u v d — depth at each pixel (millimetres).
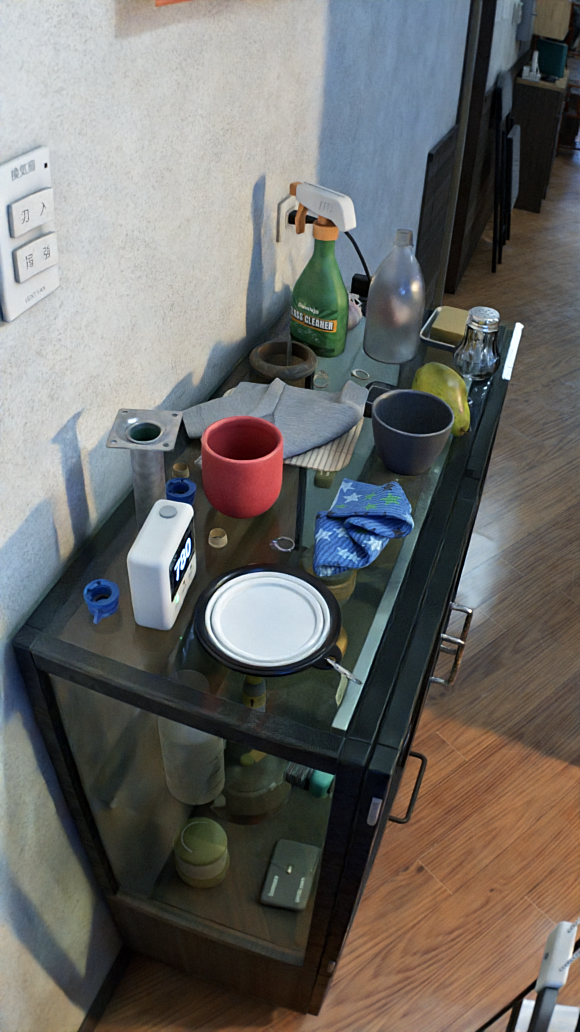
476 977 1237
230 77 810
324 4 1010
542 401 2797
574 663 1853
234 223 942
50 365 645
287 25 912
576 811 1528
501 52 3247
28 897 809
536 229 4287
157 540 645
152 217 743
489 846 1462
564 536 2223
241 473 744
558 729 1697
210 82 769
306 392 986
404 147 1762
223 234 920
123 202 683
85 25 536
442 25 1836
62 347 655
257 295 1089
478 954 1275
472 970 1248
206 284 913
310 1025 1154
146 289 774
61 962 937
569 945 499
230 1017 1156
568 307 3469
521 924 1324
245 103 868
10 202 518
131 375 793
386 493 806
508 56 3581
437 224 2478
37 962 858
